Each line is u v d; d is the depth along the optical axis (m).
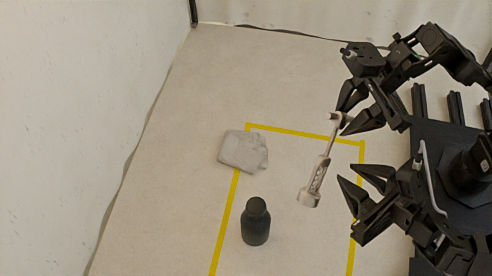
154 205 1.030
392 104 0.513
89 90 0.837
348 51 0.463
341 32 1.346
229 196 1.040
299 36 1.390
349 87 0.579
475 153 0.921
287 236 0.971
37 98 0.646
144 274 0.922
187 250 0.957
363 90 0.591
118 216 1.013
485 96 1.215
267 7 1.332
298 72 1.287
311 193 0.647
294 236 0.970
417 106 1.144
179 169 1.091
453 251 0.430
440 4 1.125
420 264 0.861
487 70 0.608
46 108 0.679
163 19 1.186
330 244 0.953
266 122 1.174
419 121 1.104
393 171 0.540
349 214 0.997
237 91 1.246
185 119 1.190
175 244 0.967
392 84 0.534
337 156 1.099
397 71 0.512
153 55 1.146
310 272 0.914
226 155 1.083
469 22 1.143
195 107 1.215
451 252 0.431
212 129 1.165
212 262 0.938
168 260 0.943
